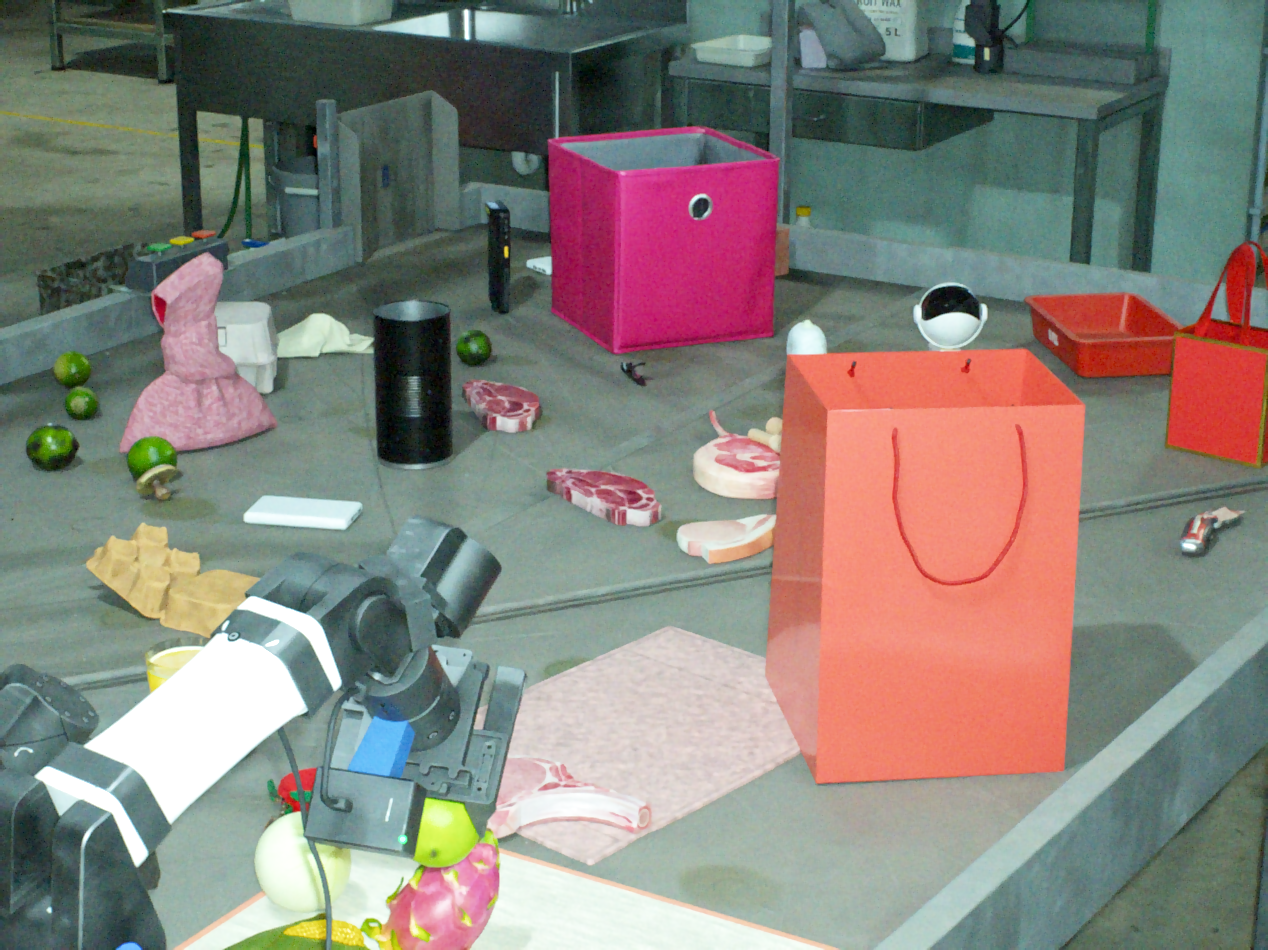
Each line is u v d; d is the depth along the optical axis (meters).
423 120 4.307
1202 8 5.187
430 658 1.520
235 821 2.178
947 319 3.389
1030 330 3.764
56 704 1.622
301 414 3.334
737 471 3.008
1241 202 5.260
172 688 1.402
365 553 2.824
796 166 5.802
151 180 8.170
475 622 2.626
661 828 2.169
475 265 4.144
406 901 1.912
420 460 3.107
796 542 2.305
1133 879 3.553
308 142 6.494
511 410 3.289
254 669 1.409
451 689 1.580
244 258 3.892
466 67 5.559
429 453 3.108
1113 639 2.589
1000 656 2.245
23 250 7.216
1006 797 2.231
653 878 2.081
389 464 3.118
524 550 2.836
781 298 3.943
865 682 2.231
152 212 7.709
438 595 1.520
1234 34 5.166
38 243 7.302
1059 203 5.480
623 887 2.058
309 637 1.426
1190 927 3.420
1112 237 5.437
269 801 2.216
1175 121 5.287
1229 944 3.376
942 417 2.177
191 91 6.008
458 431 3.265
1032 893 1.996
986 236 5.596
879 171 5.692
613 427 3.285
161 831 1.365
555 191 3.760
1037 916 2.015
